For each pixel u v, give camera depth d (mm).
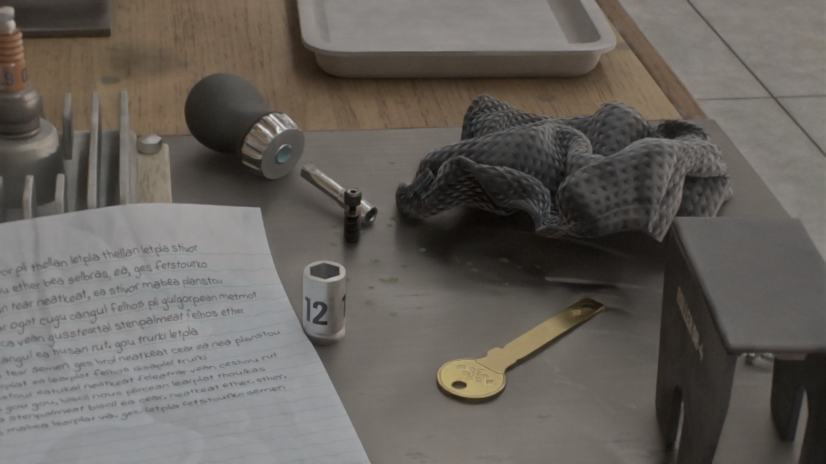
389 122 831
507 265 701
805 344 504
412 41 924
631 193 663
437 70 878
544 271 697
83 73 872
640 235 731
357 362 627
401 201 722
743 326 512
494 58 876
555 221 698
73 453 565
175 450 569
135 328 625
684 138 752
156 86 861
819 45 3405
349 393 607
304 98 854
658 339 651
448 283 685
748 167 800
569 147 724
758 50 3364
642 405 608
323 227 725
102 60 890
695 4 3602
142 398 598
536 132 716
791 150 2922
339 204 733
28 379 605
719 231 570
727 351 504
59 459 561
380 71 874
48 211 658
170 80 869
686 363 556
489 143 717
